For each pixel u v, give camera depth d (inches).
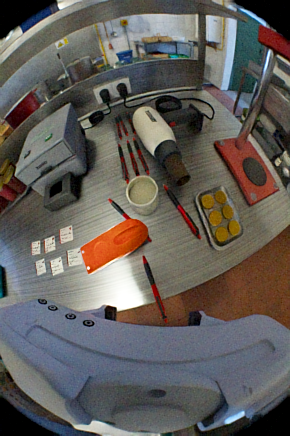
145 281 10.70
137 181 11.70
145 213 11.81
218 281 39.37
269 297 33.03
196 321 4.27
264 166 11.64
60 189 12.44
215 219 10.98
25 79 38.77
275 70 19.01
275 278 34.64
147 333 2.85
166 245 11.34
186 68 14.10
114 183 13.75
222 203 11.36
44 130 10.74
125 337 2.60
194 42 47.11
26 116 18.64
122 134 15.90
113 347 2.16
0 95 32.81
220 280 39.35
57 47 31.80
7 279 12.24
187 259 10.78
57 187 12.61
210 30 28.21
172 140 11.42
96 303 10.55
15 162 17.91
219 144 13.10
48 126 10.83
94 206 13.29
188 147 14.02
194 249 10.93
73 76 48.97
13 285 11.87
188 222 11.25
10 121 16.40
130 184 11.33
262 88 5.21
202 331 2.79
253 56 34.50
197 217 11.67
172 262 10.88
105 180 14.02
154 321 38.41
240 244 10.39
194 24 31.42
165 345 2.36
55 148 9.91
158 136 11.30
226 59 45.59
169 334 2.81
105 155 15.14
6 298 11.36
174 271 10.64
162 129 11.30
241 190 11.80
